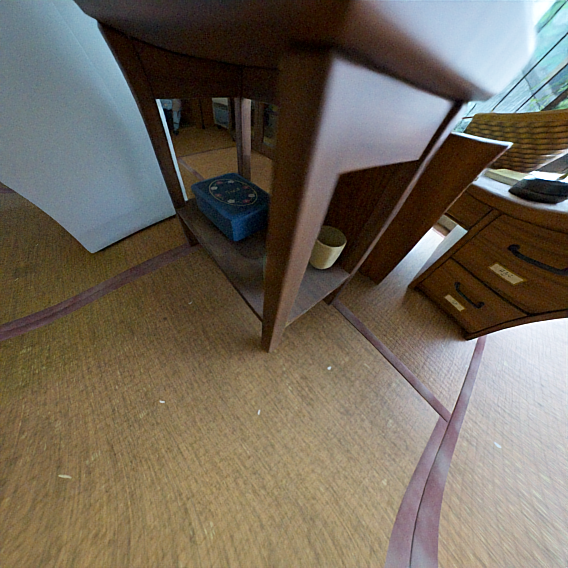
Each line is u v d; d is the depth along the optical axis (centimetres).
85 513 23.4
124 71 22.9
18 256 47.8
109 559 21.9
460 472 30.3
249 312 46.6
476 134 43.2
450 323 51.5
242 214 34.8
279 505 25.6
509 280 34.1
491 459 32.1
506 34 8.3
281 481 27.7
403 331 48.1
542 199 27.7
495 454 32.6
